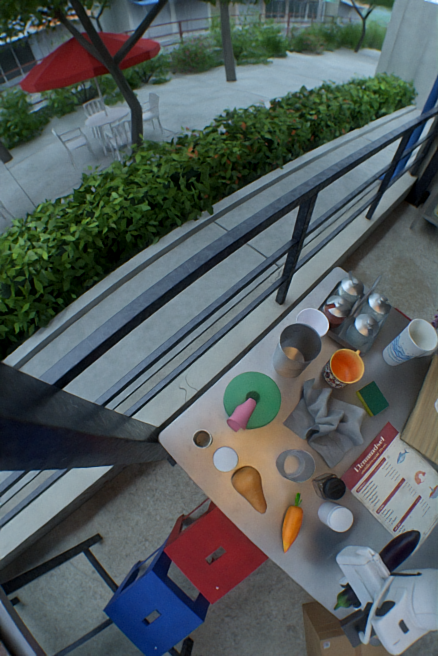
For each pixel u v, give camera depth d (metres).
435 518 0.490
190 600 0.681
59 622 0.863
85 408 0.448
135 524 1.126
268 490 0.568
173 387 1.230
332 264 1.522
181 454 0.616
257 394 0.546
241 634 0.857
